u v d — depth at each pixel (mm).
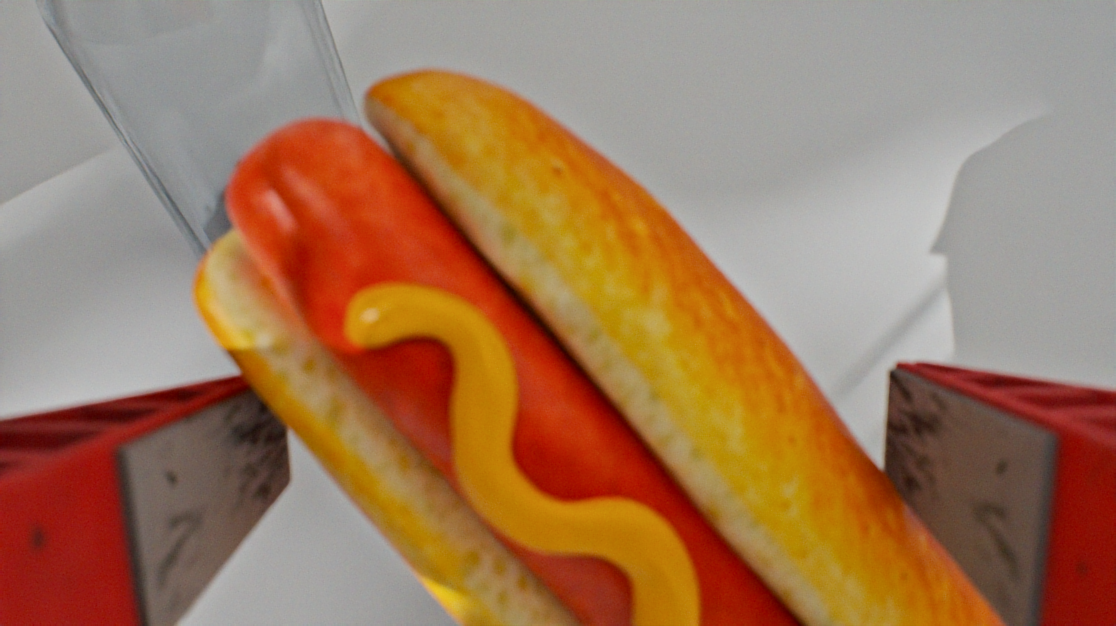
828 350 270
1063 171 316
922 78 355
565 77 367
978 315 276
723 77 361
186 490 78
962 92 348
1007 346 267
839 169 322
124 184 338
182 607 76
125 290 302
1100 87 346
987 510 75
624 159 332
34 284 306
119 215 327
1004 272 286
